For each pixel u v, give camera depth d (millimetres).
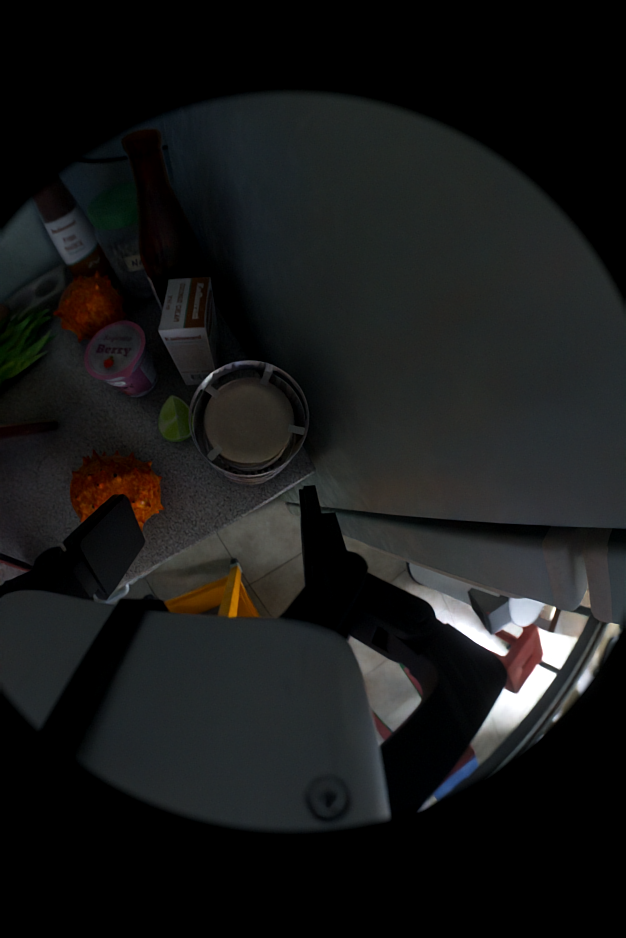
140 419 256
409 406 133
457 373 93
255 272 199
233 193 144
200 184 173
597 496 54
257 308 241
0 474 210
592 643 453
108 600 298
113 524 91
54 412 236
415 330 100
